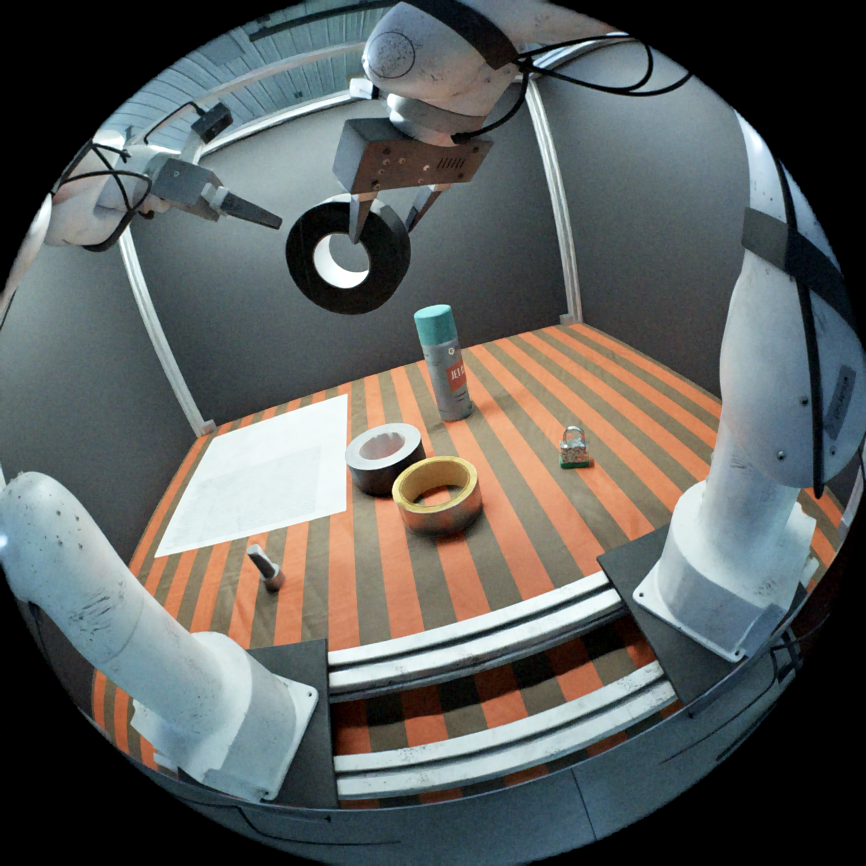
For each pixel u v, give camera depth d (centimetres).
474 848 48.0
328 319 92.0
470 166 30.0
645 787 49.8
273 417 94.0
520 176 81.4
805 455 7.7
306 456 73.0
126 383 68.6
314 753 22.5
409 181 28.4
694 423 52.5
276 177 72.6
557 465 53.7
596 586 31.7
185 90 265.4
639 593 28.5
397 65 14.6
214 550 54.5
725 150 30.0
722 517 20.5
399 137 23.1
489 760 20.7
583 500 46.6
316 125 67.9
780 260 5.7
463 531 47.7
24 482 11.2
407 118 21.6
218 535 57.6
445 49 12.8
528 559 41.4
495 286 94.9
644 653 27.5
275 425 89.4
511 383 78.5
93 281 57.4
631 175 55.8
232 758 16.8
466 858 44.0
